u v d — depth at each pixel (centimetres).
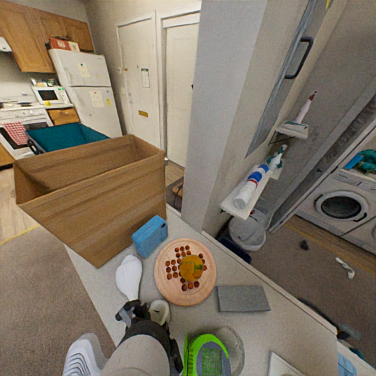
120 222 37.6
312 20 30.6
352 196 134.5
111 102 268.1
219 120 26.7
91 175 42.0
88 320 90.0
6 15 155.3
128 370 10.2
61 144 58.5
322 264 135.8
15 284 100.1
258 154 81.3
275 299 38.4
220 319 34.2
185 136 220.1
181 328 32.2
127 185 32.7
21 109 186.7
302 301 107.5
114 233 38.1
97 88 238.5
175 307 35.4
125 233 42.0
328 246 153.3
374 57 77.2
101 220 32.1
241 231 142.9
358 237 150.4
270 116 47.3
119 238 41.0
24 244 124.4
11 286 98.8
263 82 27.7
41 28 180.2
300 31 29.4
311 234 165.2
